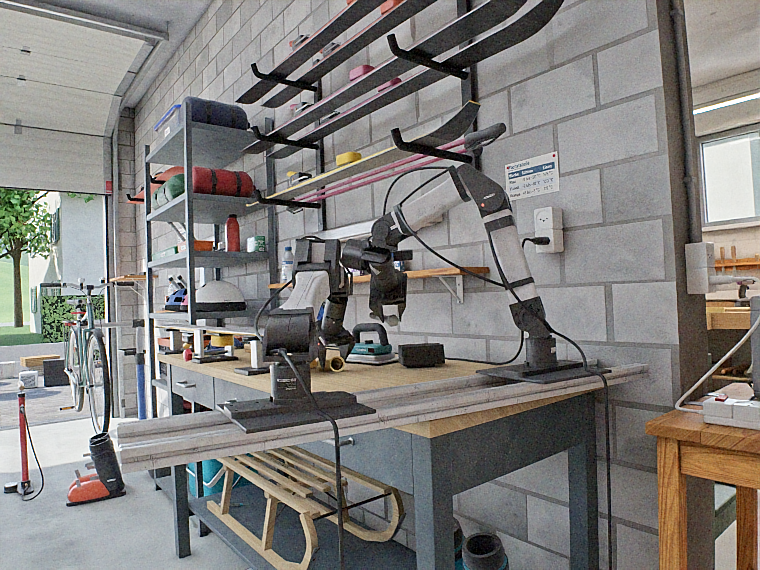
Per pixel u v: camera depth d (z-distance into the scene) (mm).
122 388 4736
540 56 1347
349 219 2064
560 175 1312
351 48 1882
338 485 665
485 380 1053
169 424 756
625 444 1185
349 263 1203
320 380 1272
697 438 889
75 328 3903
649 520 1139
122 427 725
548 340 1031
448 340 1640
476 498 1555
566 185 1297
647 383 1143
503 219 1057
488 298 1507
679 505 930
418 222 1141
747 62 3276
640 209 1149
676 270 1096
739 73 3455
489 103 1489
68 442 3908
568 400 1144
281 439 701
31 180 4372
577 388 992
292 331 787
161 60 4031
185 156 2302
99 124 4604
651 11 1114
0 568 1977
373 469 1000
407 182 1782
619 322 1194
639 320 1156
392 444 952
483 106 1507
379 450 984
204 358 1759
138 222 4877
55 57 3623
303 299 878
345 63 2068
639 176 1149
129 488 2887
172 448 632
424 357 1415
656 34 1106
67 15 3048
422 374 1304
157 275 4330
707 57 3204
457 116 1263
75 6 3202
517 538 1435
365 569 1543
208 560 2045
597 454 1241
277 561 1559
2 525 2389
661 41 1110
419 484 889
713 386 3659
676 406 1009
